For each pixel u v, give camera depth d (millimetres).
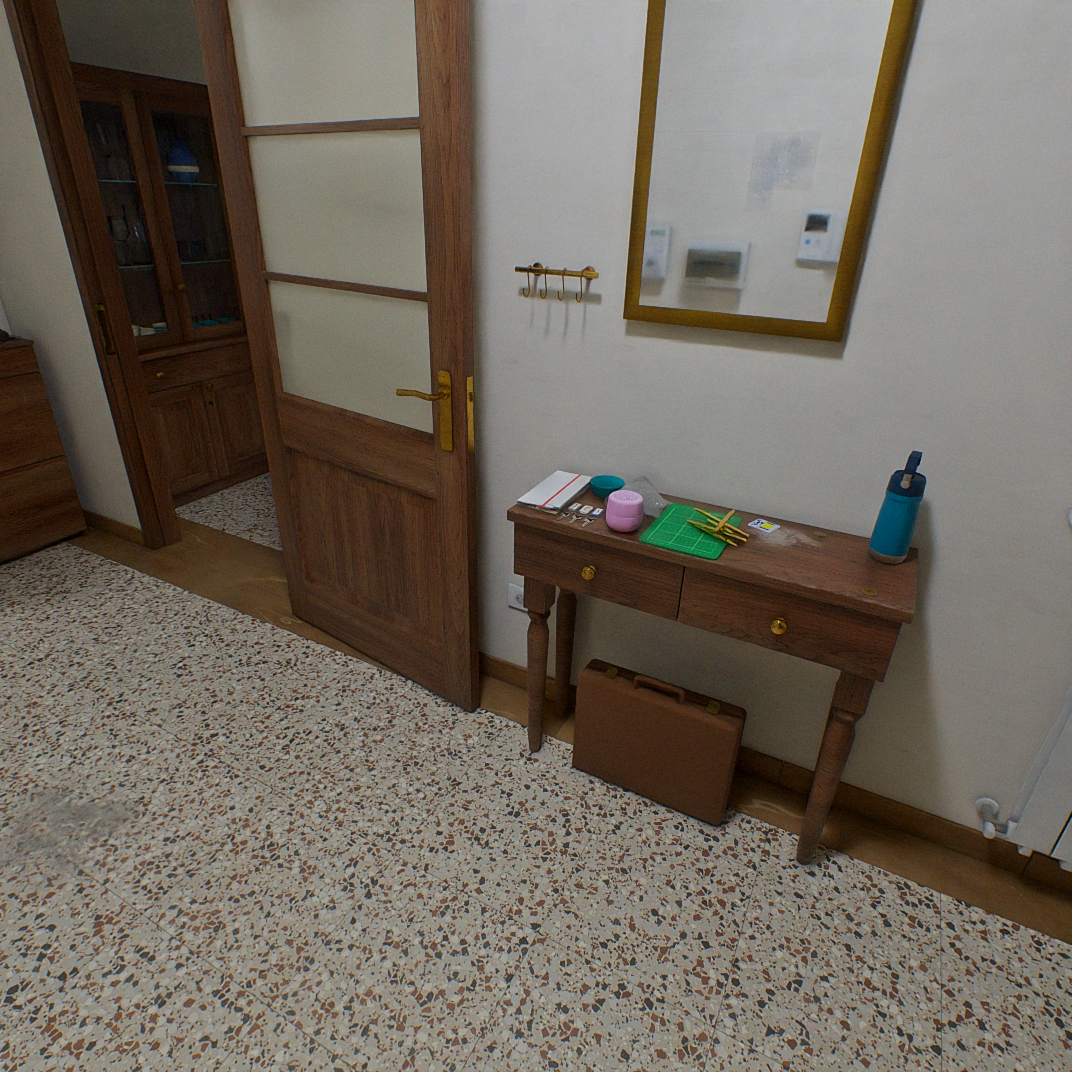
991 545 1420
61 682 2217
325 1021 1329
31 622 2517
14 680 2220
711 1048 1304
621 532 1515
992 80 1146
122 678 2243
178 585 2779
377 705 2156
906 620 1257
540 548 1622
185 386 3285
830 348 1422
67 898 1545
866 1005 1382
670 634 1893
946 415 1368
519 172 1594
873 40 1181
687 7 1292
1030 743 1537
